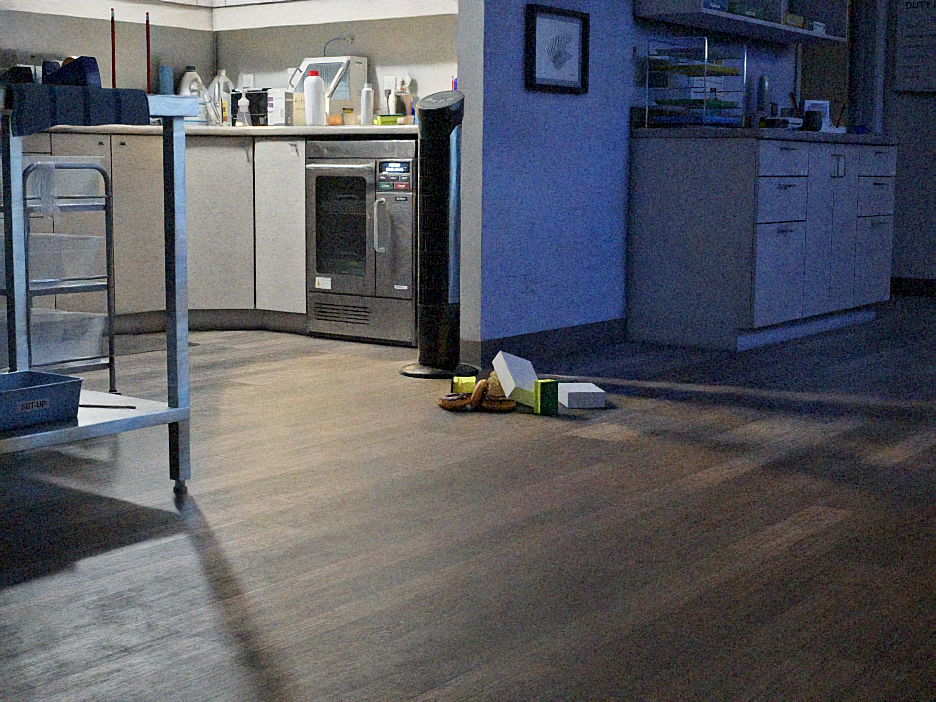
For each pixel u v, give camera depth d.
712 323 5.757
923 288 8.262
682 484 3.329
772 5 6.280
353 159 5.795
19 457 3.543
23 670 2.069
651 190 5.860
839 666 2.119
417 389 4.692
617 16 5.728
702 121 5.715
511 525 2.938
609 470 3.475
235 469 3.447
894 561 2.688
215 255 6.179
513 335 5.319
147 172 6.014
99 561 2.641
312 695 1.988
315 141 5.908
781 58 7.059
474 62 5.033
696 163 5.723
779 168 5.717
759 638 2.244
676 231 5.811
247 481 3.319
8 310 3.498
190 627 2.273
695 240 5.763
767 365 5.331
